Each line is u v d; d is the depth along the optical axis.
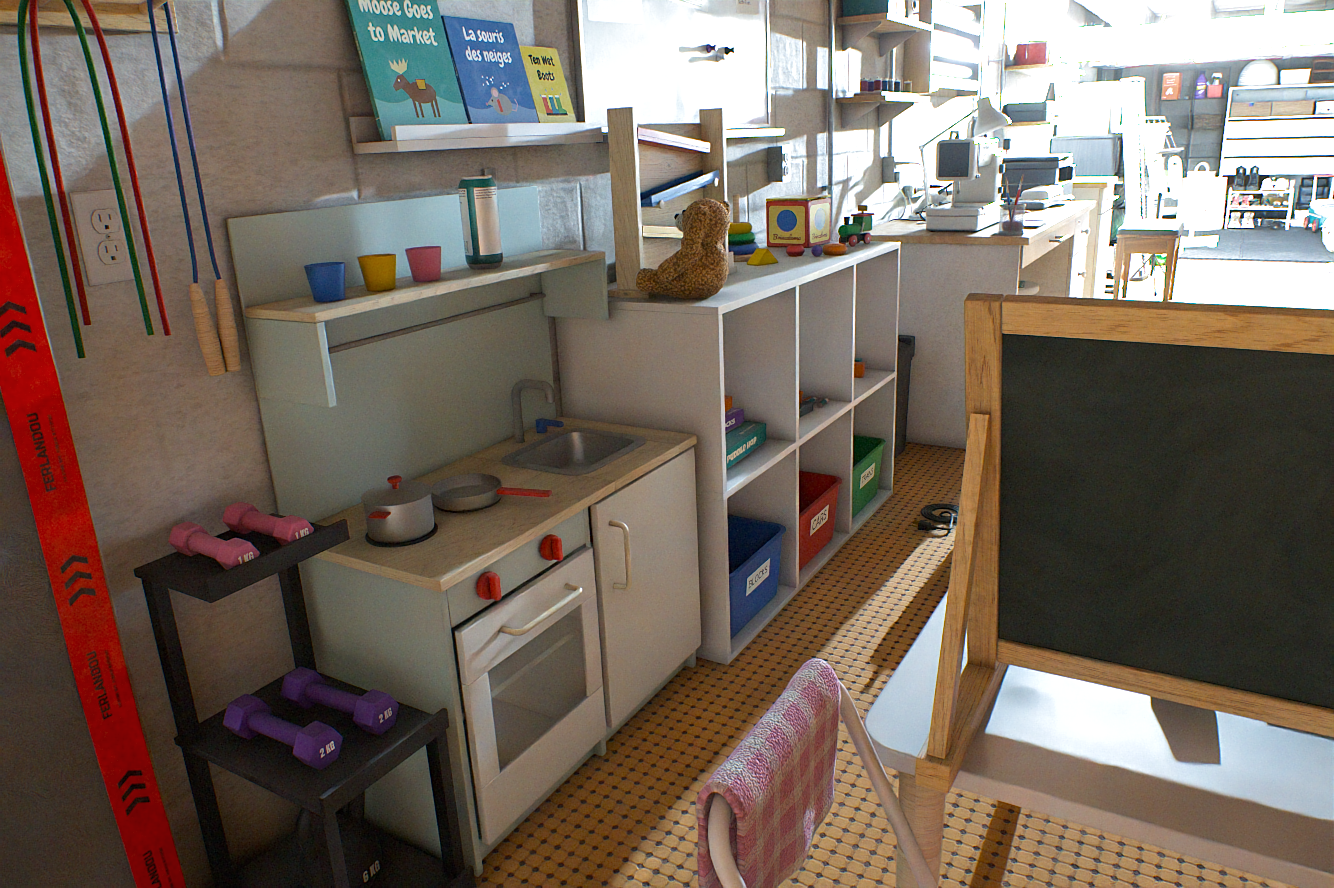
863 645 2.060
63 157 1.121
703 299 1.863
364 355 1.548
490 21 1.706
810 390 2.536
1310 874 0.743
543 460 1.840
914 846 0.887
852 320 2.417
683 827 1.538
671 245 2.094
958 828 1.503
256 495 1.415
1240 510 0.778
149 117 1.204
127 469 1.238
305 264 1.427
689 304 1.814
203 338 1.244
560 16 1.885
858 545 2.561
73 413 1.169
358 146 1.480
